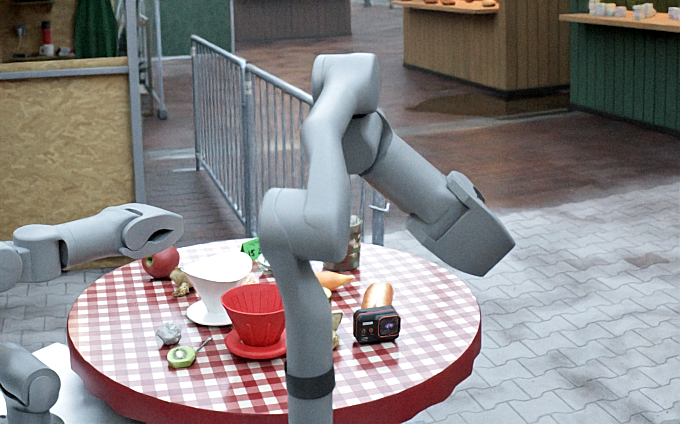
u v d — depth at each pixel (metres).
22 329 3.431
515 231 4.220
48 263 1.061
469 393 2.586
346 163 0.867
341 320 1.144
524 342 2.906
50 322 3.504
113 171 4.116
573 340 2.849
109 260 4.131
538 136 6.433
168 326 1.153
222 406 0.959
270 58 13.458
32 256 1.055
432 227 0.864
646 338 2.748
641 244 3.733
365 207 4.981
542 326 3.020
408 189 0.860
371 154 0.852
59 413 1.130
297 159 6.406
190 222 4.940
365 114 0.860
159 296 1.346
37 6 6.256
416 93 9.098
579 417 2.301
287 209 0.667
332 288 1.286
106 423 1.099
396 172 0.859
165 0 12.374
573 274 3.503
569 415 2.325
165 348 1.141
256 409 0.945
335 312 1.117
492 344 2.937
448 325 1.128
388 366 1.024
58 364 1.298
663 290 3.147
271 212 0.671
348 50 13.974
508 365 2.742
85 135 4.095
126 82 4.107
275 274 0.686
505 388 2.577
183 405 0.968
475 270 0.866
